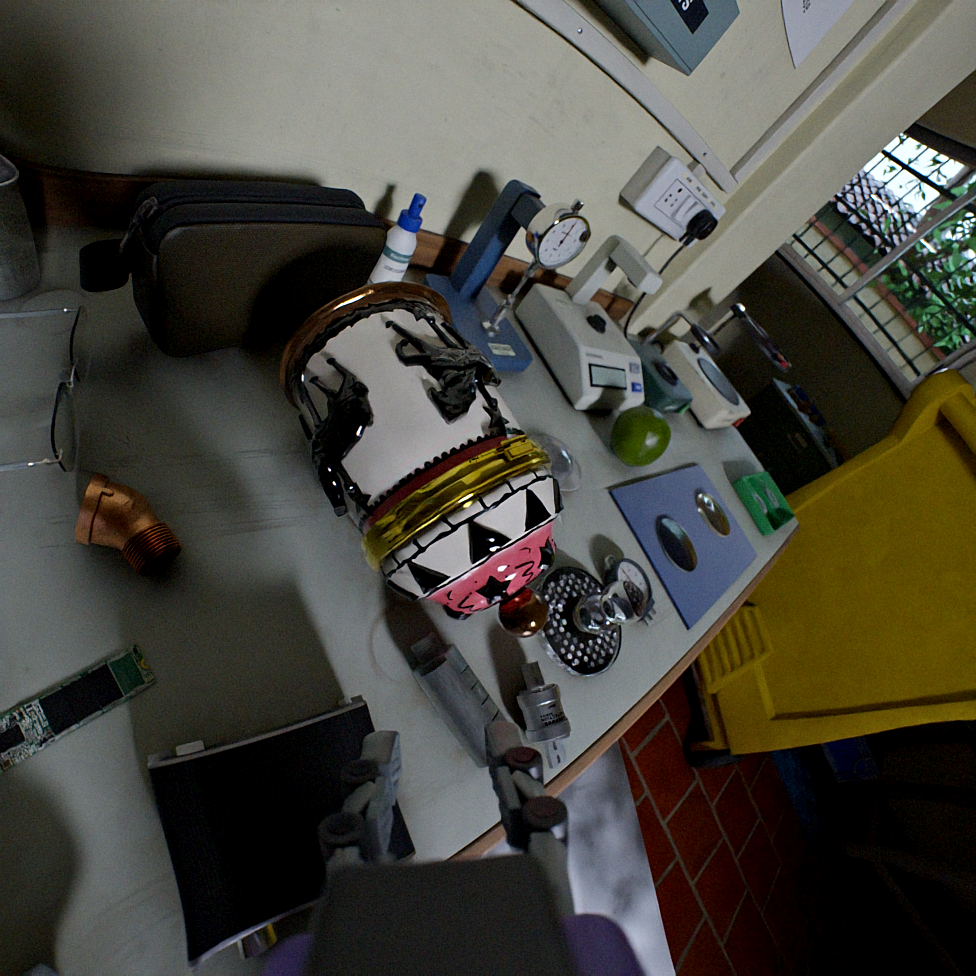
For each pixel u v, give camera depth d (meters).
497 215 0.384
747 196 0.564
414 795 0.191
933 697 0.686
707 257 0.654
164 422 0.227
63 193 0.228
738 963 0.880
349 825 0.088
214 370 0.265
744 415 0.744
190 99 0.231
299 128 0.298
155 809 0.130
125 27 0.181
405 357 0.186
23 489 0.162
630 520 0.421
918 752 1.455
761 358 2.022
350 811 0.096
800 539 1.119
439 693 0.207
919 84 0.411
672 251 0.673
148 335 0.250
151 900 0.111
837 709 0.886
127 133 0.227
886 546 0.888
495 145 0.389
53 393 0.193
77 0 0.170
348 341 0.194
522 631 0.202
